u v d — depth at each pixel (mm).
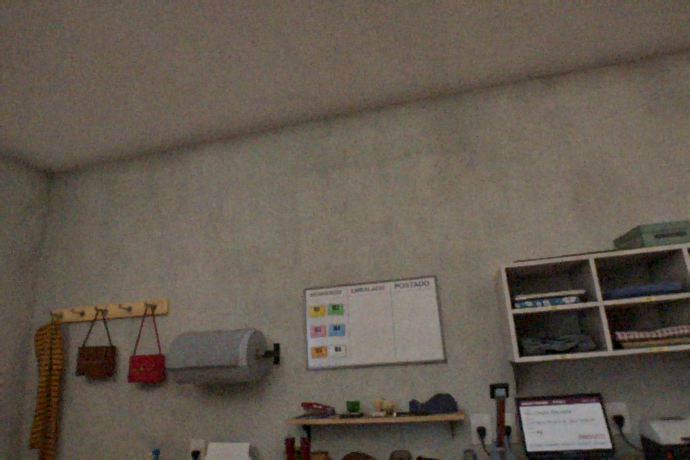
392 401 1825
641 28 1762
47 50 1671
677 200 1784
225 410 2056
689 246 1456
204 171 2443
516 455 1701
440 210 2037
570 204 1893
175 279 2311
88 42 1650
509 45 1834
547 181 1944
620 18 1700
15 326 2380
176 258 2343
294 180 2279
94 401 2251
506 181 1992
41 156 2508
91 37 1625
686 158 1815
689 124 1846
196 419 2081
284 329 2084
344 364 1956
